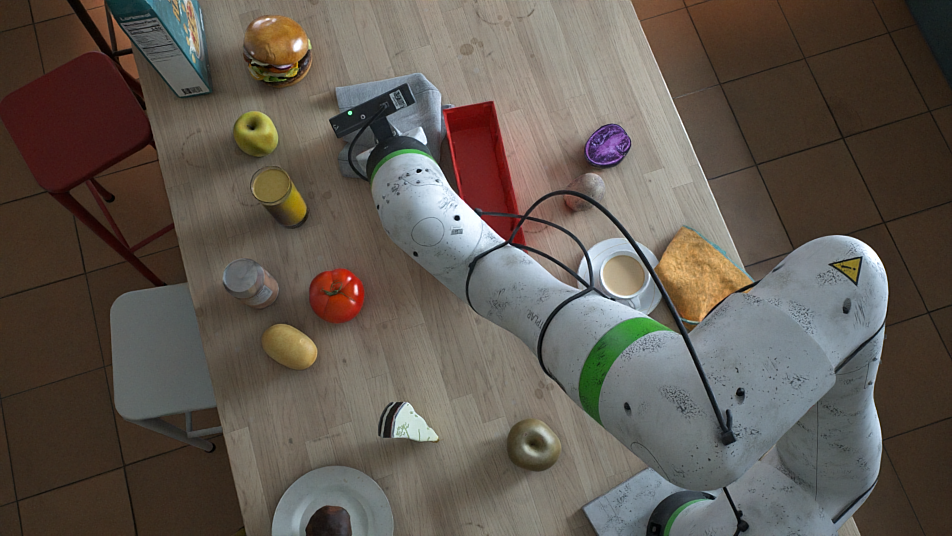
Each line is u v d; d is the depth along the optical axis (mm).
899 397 2132
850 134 2335
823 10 2444
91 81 1658
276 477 1197
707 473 630
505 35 1397
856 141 2329
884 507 2058
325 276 1222
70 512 2051
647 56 1387
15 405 2122
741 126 2341
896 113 2353
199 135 1345
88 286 2209
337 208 1311
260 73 1311
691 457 628
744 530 928
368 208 1311
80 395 2129
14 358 2156
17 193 2281
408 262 1287
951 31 2223
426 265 965
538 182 1324
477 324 1260
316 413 1222
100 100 1647
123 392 1488
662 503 1162
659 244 1296
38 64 2390
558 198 1317
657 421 645
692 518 1012
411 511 1184
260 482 1195
